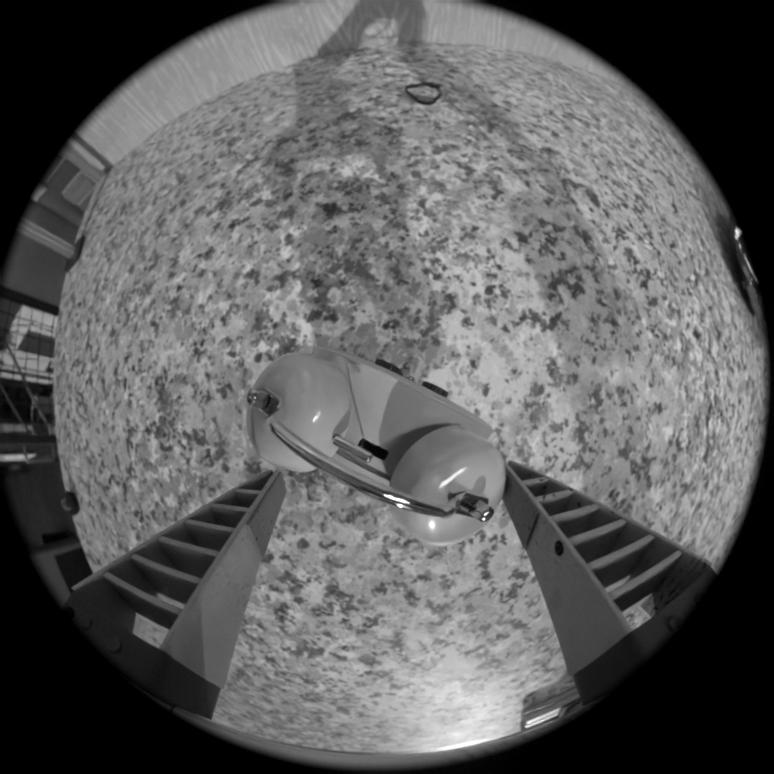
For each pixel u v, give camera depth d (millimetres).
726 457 171
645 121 238
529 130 245
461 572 204
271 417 72
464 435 94
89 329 273
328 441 93
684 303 204
